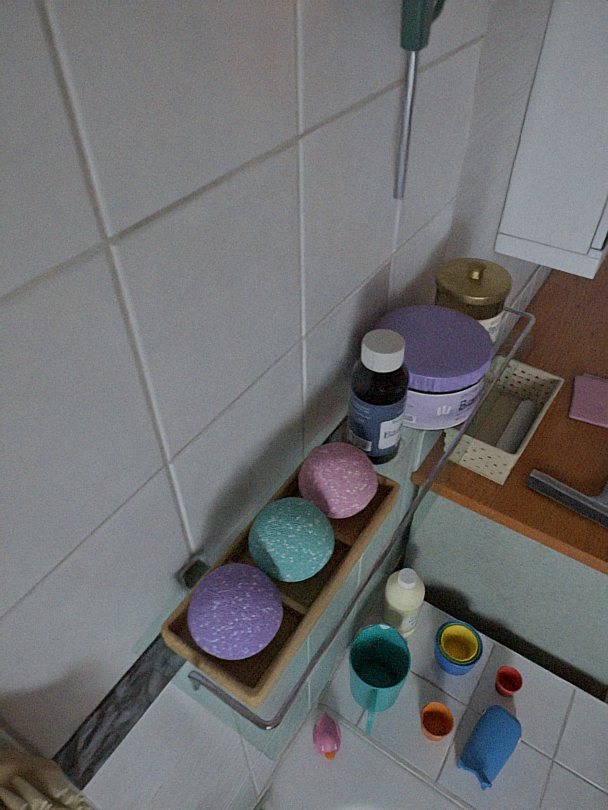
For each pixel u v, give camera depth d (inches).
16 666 12.36
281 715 13.44
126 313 11.22
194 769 24.65
